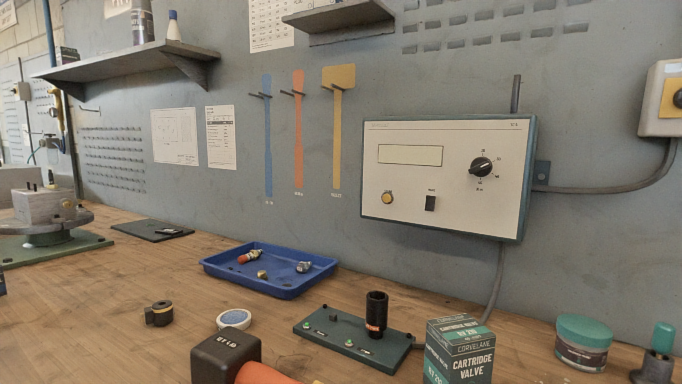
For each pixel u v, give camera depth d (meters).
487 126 0.560
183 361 0.524
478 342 0.430
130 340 0.575
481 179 0.577
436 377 0.454
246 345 0.447
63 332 0.594
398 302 0.724
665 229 0.538
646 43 0.520
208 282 0.807
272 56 0.937
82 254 0.979
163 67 1.208
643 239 0.555
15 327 0.607
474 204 0.589
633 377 0.492
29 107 2.050
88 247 1.008
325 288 0.785
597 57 0.555
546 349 0.569
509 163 0.550
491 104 0.651
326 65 0.844
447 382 0.429
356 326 0.604
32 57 1.900
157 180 1.359
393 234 0.807
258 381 0.412
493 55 0.638
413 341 0.563
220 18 1.029
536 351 0.563
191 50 0.967
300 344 0.571
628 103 0.541
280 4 0.896
